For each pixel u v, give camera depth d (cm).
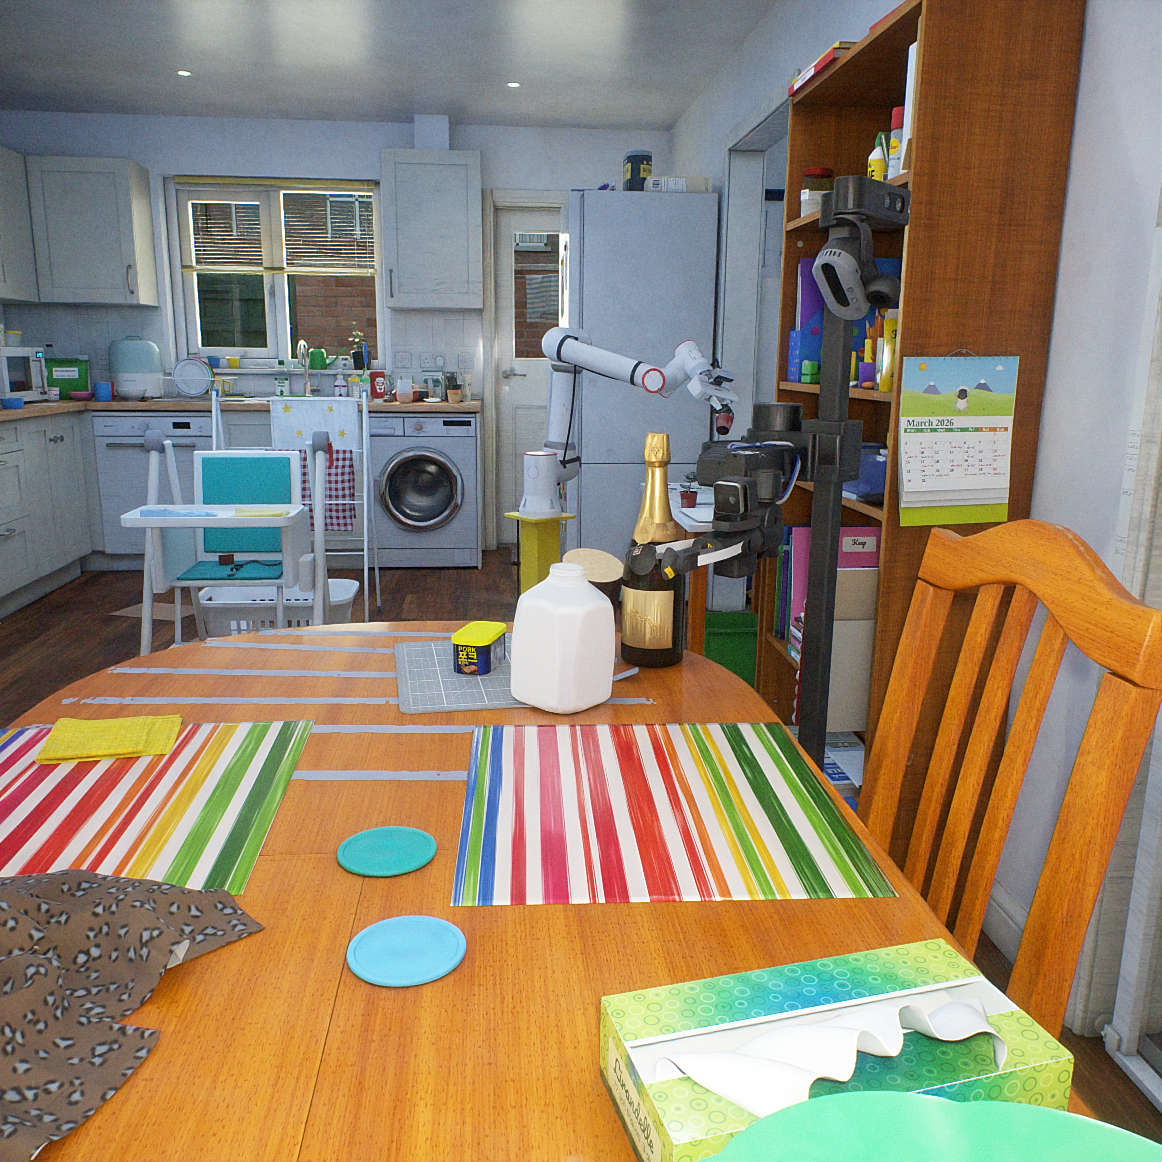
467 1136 55.4
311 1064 60.8
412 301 544.4
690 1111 50.2
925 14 171.7
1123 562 162.9
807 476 162.5
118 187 521.4
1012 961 199.4
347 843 87.2
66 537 500.9
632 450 459.8
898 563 193.1
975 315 183.9
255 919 76.3
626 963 71.2
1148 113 158.6
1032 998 82.5
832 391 161.4
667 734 114.2
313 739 111.8
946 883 99.3
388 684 130.6
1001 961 200.3
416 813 94.1
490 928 75.4
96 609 463.7
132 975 68.2
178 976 69.3
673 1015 57.5
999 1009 59.9
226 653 143.2
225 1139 55.0
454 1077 59.9
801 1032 54.0
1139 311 161.3
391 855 85.4
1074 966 81.9
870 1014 55.3
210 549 329.0
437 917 76.8
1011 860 202.9
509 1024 64.6
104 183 521.1
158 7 373.6
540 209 587.9
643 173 462.7
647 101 504.3
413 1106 57.5
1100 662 81.0
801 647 199.7
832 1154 42.0
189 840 88.3
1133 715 77.3
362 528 547.1
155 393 552.3
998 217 180.3
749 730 115.7
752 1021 57.1
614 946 73.3
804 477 162.9
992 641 198.5
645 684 131.7
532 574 352.0
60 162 516.4
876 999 59.3
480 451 575.7
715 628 343.7
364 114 538.4
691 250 442.6
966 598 196.0
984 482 189.2
